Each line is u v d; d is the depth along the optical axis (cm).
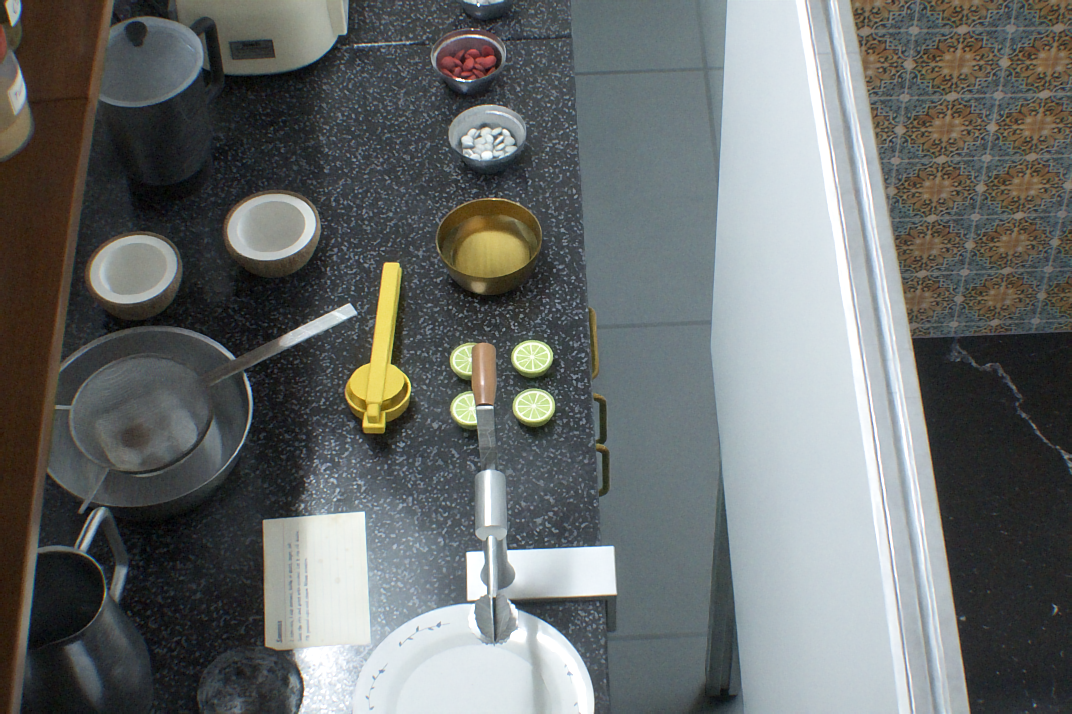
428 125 237.1
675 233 338.6
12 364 150.1
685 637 293.5
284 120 238.2
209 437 211.1
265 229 225.5
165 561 202.5
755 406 178.5
